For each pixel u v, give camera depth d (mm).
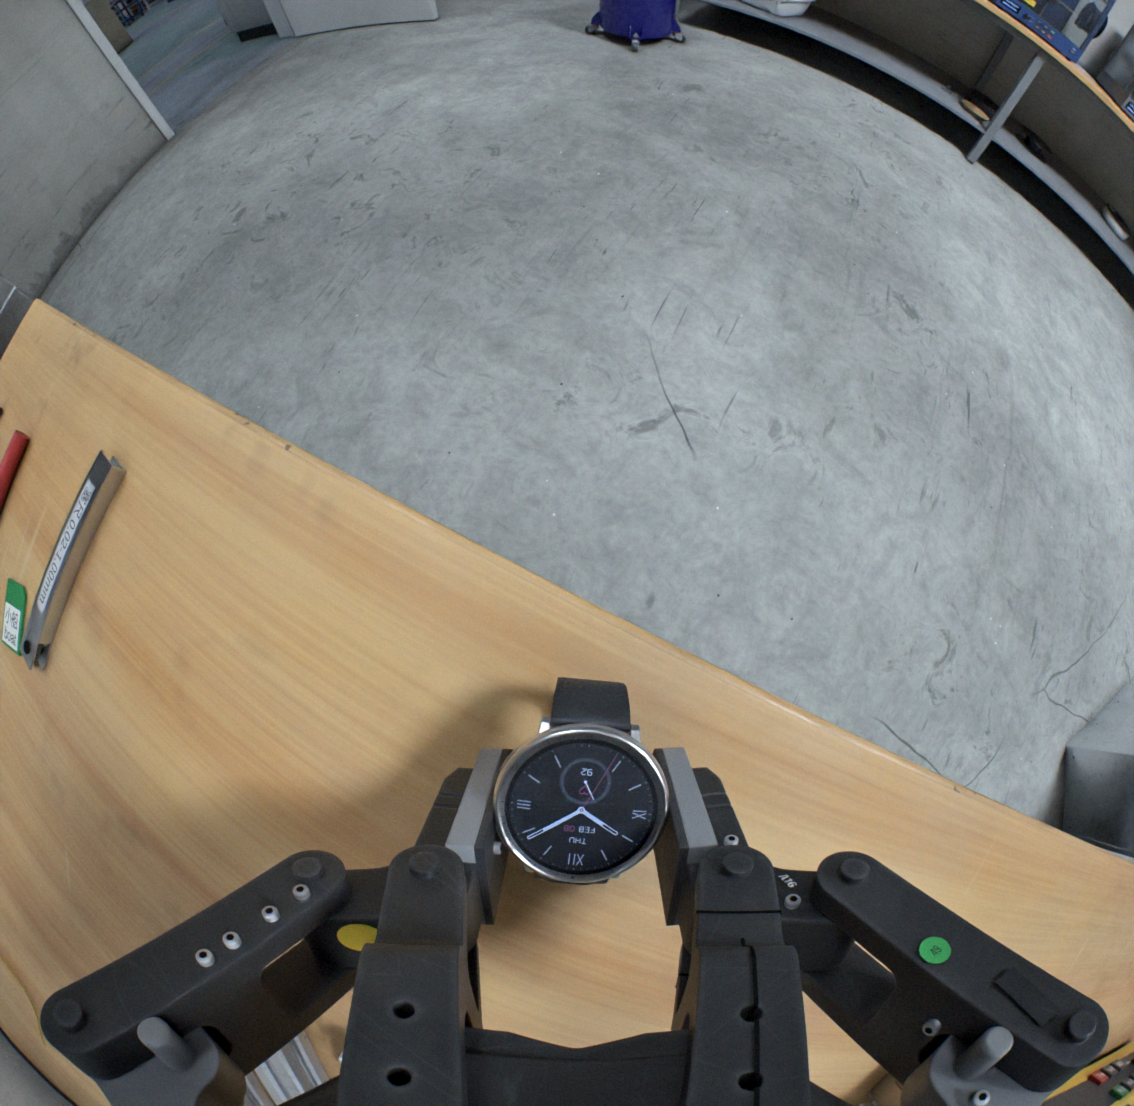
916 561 883
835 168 1085
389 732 123
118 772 123
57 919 109
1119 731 626
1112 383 934
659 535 916
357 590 130
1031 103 827
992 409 932
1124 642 793
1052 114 778
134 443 143
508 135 1132
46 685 129
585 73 1196
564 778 82
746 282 1006
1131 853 426
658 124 1124
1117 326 977
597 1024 105
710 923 52
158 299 1107
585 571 911
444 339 1006
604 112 1142
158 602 132
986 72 848
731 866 61
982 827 107
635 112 1139
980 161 1128
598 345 987
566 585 909
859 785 115
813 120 1136
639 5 1020
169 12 2602
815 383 957
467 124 1153
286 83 1326
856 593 880
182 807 121
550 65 1215
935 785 112
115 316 1117
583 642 125
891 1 851
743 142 1105
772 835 114
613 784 82
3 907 107
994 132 897
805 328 981
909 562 883
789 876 63
